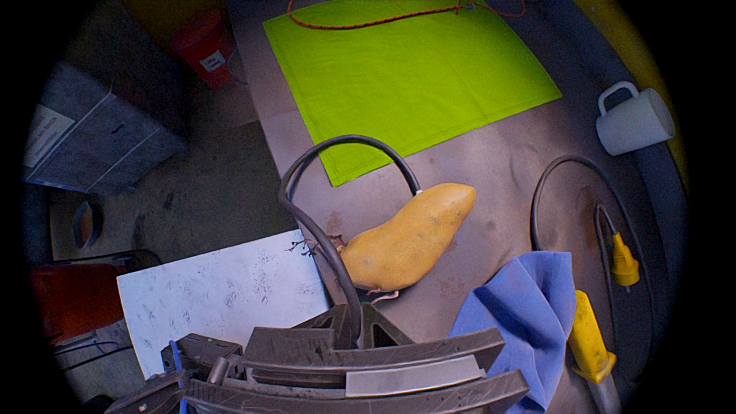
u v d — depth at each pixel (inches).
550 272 6.75
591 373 5.67
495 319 7.37
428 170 8.18
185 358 6.89
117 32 19.74
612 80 8.40
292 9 9.43
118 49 20.06
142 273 9.74
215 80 42.60
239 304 9.77
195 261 9.99
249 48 8.96
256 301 9.83
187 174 43.27
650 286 7.31
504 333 7.13
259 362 2.23
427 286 7.60
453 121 8.45
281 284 9.98
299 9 9.36
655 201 8.12
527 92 8.94
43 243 30.91
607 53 7.81
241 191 42.96
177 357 5.90
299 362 2.26
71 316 19.61
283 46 8.90
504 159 8.35
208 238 41.47
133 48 24.00
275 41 8.96
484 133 8.49
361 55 8.84
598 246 7.90
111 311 28.68
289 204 5.12
